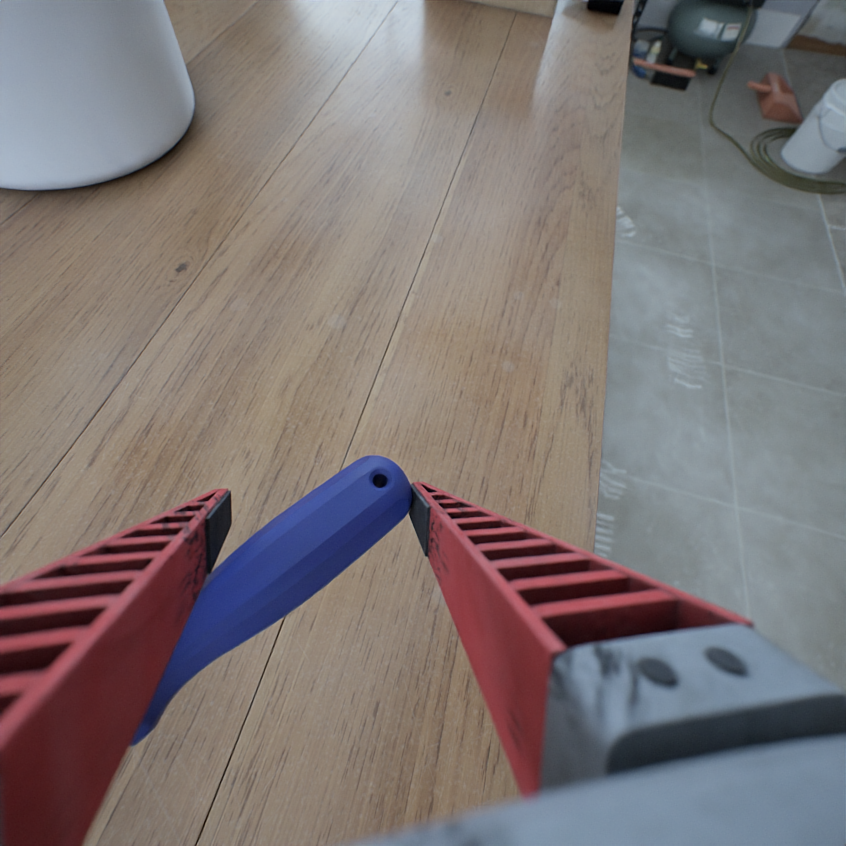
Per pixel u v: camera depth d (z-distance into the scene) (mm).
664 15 2306
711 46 1978
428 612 218
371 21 521
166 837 173
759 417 1190
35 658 57
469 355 295
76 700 54
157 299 298
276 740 189
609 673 53
